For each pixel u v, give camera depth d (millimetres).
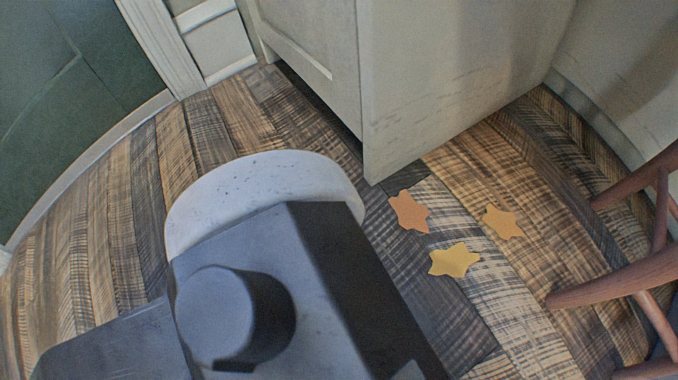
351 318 112
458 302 291
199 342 74
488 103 384
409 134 321
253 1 382
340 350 102
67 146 418
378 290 135
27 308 309
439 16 185
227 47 517
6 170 290
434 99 287
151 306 158
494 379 235
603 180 337
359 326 111
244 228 135
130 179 450
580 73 354
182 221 163
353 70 230
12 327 274
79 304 321
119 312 315
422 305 296
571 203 328
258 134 456
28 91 259
